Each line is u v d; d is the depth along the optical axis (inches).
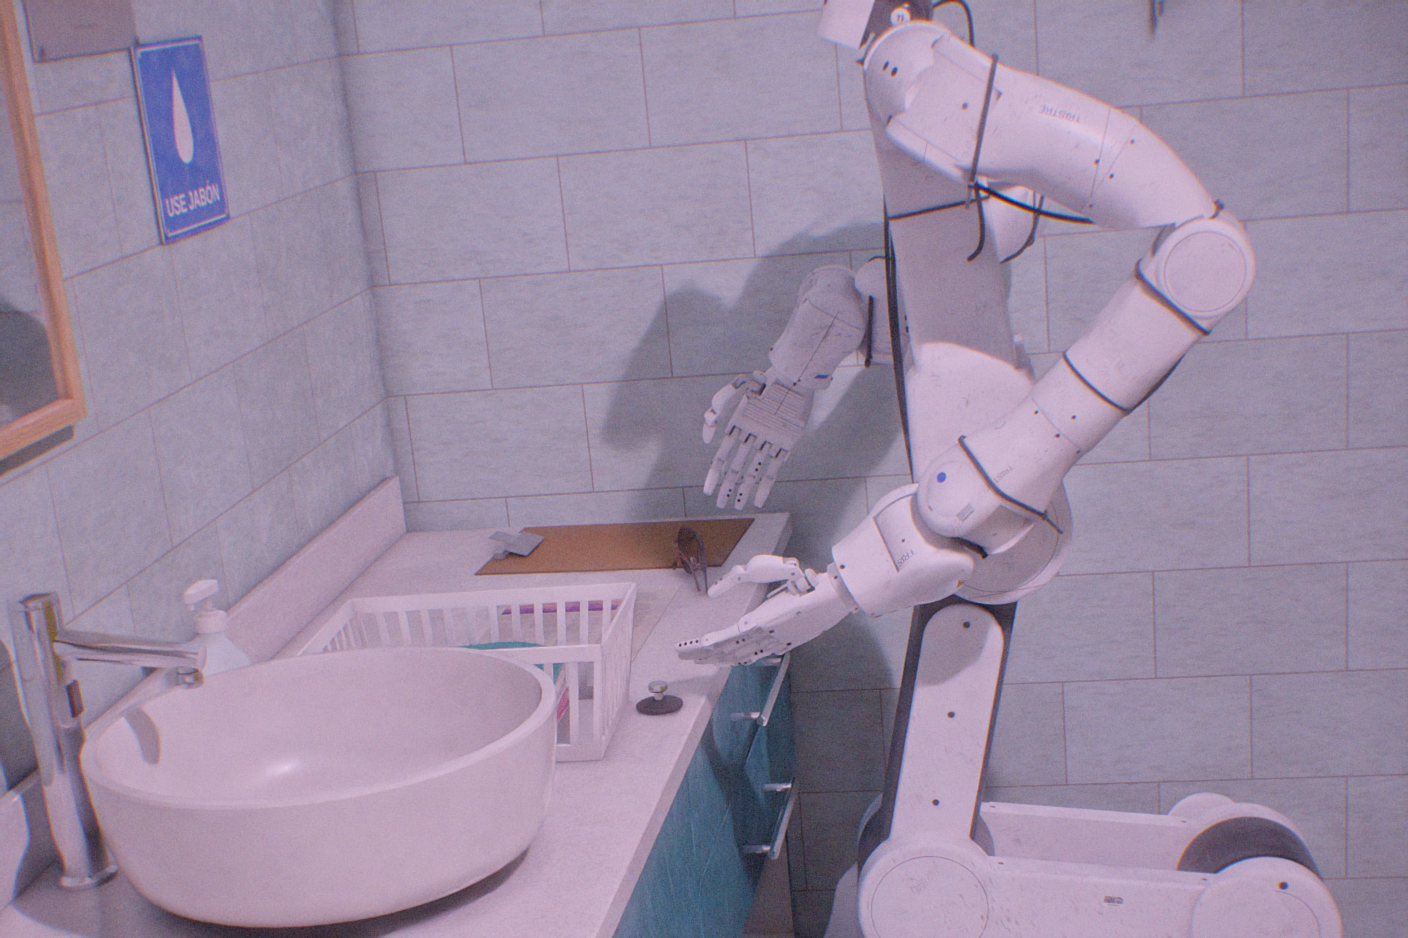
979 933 95.18
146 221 91.05
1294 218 110.98
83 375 84.81
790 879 124.61
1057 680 120.89
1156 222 77.85
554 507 122.28
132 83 90.18
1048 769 122.66
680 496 120.91
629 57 113.64
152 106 91.54
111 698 86.23
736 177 114.77
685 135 114.48
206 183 96.93
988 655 92.52
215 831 67.65
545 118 115.36
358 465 116.46
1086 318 114.25
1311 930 93.91
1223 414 114.74
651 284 117.33
